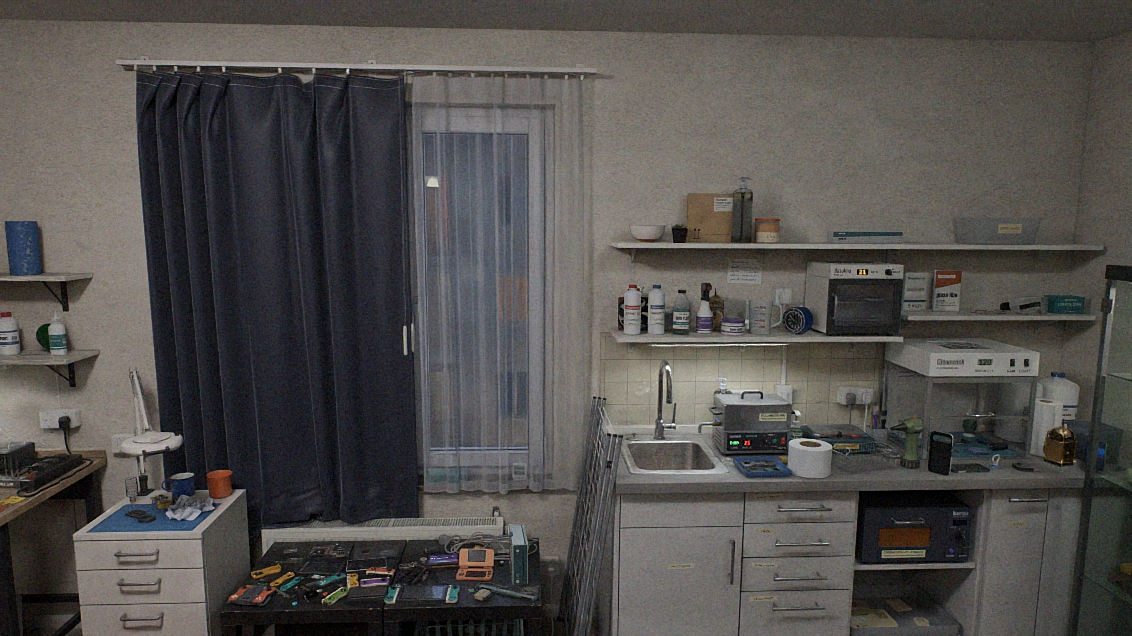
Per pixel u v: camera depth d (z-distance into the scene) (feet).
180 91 9.194
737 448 9.571
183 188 9.284
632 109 9.975
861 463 9.356
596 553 8.764
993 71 10.160
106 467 10.292
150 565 8.433
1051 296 10.239
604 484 9.398
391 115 9.470
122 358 10.089
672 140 10.062
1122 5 8.473
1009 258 10.553
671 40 9.873
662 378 10.191
